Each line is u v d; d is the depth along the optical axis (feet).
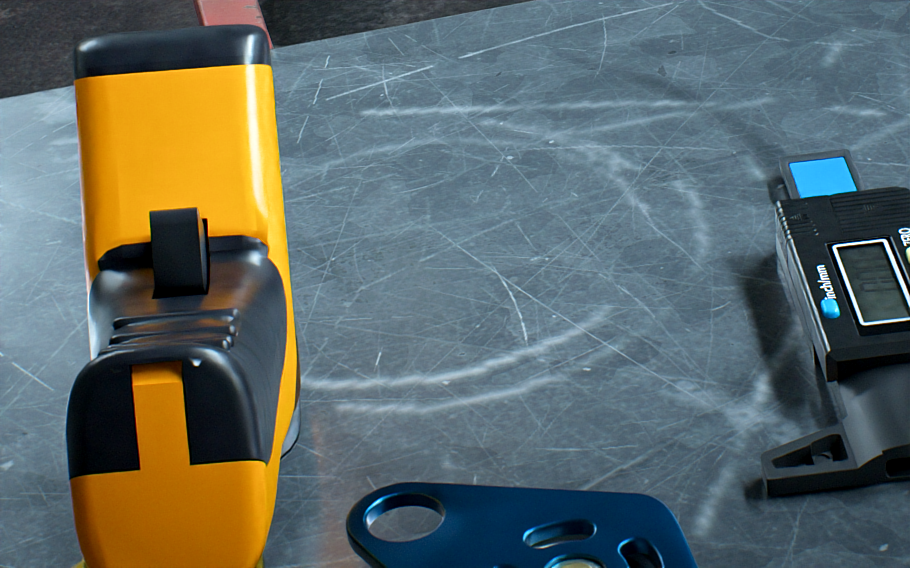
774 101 1.968
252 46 1.611
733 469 1.564
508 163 1.922
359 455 1.613
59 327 1.780
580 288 1.760
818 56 2.026
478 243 1.825
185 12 8.415
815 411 1.609
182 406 1.213
